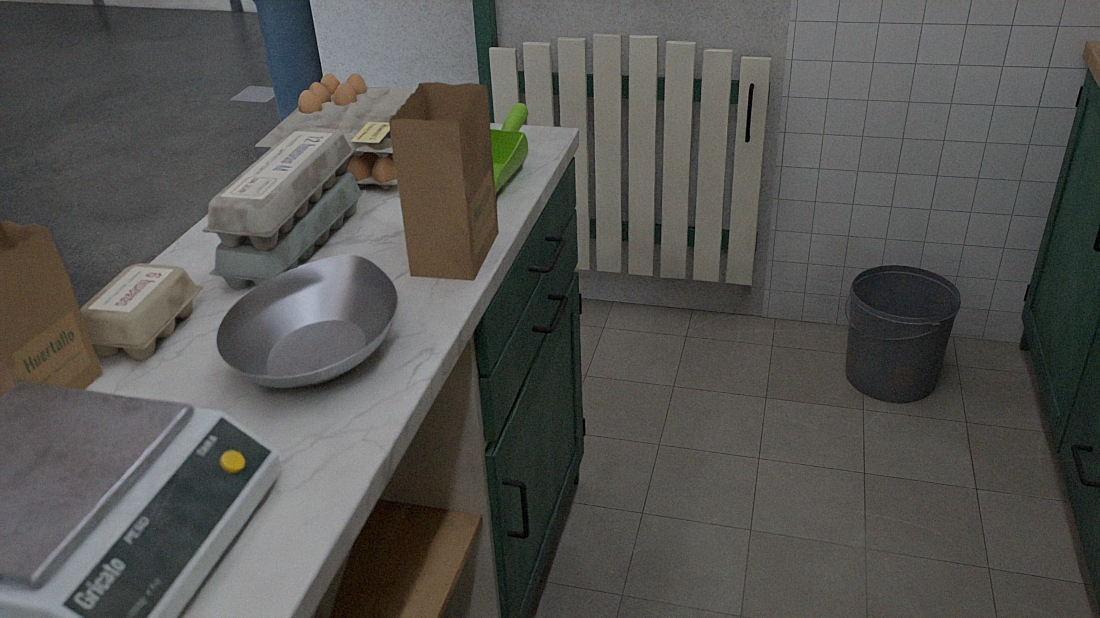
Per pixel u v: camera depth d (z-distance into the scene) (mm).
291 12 2824
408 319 1369
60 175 4116
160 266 1382
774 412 2600
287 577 981
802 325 2937
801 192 2736
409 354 1297
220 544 985
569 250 1957
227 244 1414
